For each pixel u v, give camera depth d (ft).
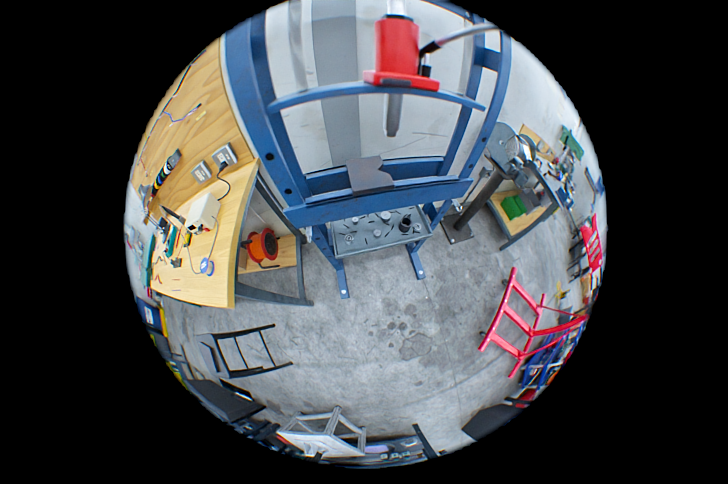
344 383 2.360
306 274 3.814
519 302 2.952
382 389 2.254
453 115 1.876
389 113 0.968
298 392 2.046
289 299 2.276
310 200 1.428
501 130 1.463
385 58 0.532
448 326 3.033
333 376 2.461
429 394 2.001
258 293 1.494
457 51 0.737
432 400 1.847
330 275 3.812
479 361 2.286
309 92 0.665
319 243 2.231
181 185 1.285
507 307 2.657
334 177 1.757
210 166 1.470
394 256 4.051
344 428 1.308
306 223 1.632
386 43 0.417
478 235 4.296
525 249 3.894
